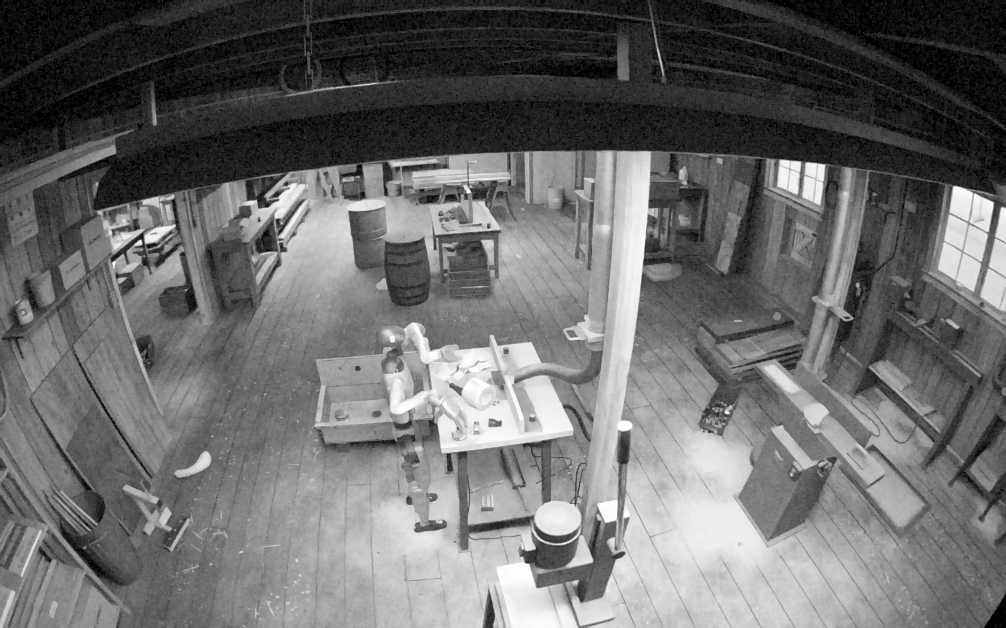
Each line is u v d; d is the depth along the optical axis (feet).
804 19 2.169
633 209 5.197
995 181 3.202
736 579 6.800
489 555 8.089
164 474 9.232
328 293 18.648
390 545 8.264
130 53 3.175
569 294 18.094
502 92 2.139
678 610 6.470
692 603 6.546
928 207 9.045
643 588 7.068
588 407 12.114
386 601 7.034
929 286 9.324
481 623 6.665
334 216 28.540
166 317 16.857
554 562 4.014
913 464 7.974
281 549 7.879
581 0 3.834
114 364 8.781
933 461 7.723
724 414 11.331
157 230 23.882
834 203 13.464
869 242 11.936
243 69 8.481
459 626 6.605
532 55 15.007
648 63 4.525
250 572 7.205
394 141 1.900
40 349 6.107
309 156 1.841
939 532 5.756
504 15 5.552
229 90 16.977
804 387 7.690
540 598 4.798
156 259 23.461
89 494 6.191
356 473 10.072
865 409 10.430
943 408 8.535
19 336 4.951
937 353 7.992
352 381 11.728
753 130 2.199
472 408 7.655
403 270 16.790
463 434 6.786
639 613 6.571
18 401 5.105
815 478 6.885
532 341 15.162
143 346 14.394
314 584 7.209
